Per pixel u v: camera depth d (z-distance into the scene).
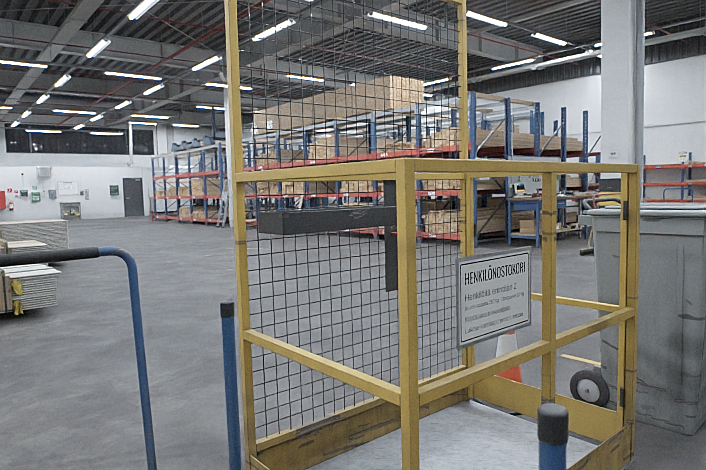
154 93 21.344
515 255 1.361
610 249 2.438
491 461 1.955
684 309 2.236
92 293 6.089
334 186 14.373
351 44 16.340
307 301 5.343
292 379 3.136
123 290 6.233
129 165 29.411
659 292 2.303
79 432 2.488
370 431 2.141
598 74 16.128
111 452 2.287
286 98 25.257
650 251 2.309
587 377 2.579
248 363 1.739
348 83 18.125
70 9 12.457
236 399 1.344
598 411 2.023
